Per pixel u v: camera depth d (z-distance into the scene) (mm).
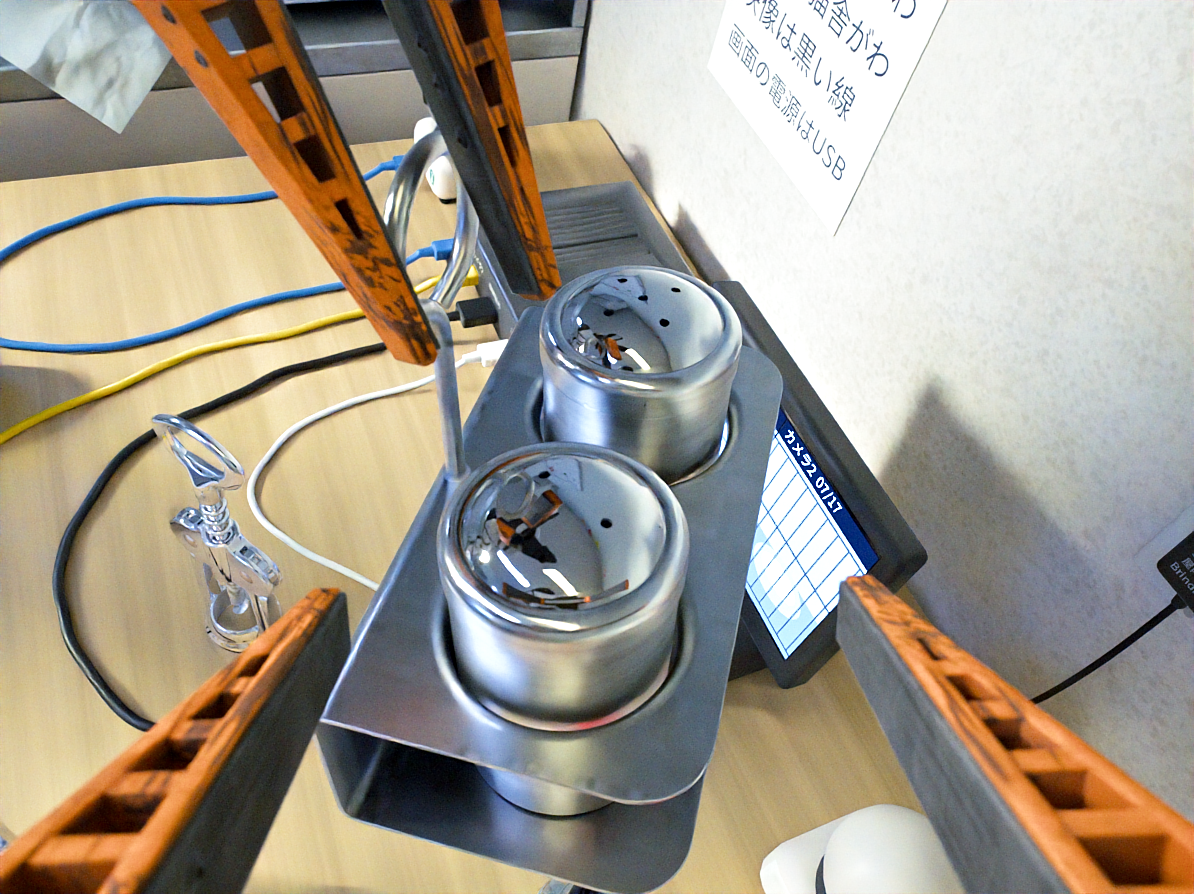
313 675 123
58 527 564
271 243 740
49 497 575
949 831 99
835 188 618
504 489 174
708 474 224
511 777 201
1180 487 440
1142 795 87
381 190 799
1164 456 444
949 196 531
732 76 698
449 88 152
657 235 743
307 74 138
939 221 542
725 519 214
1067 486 499
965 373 549
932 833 425
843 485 439
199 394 640
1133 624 480
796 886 461
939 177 535
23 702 499
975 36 492
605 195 764
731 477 223
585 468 178
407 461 632
